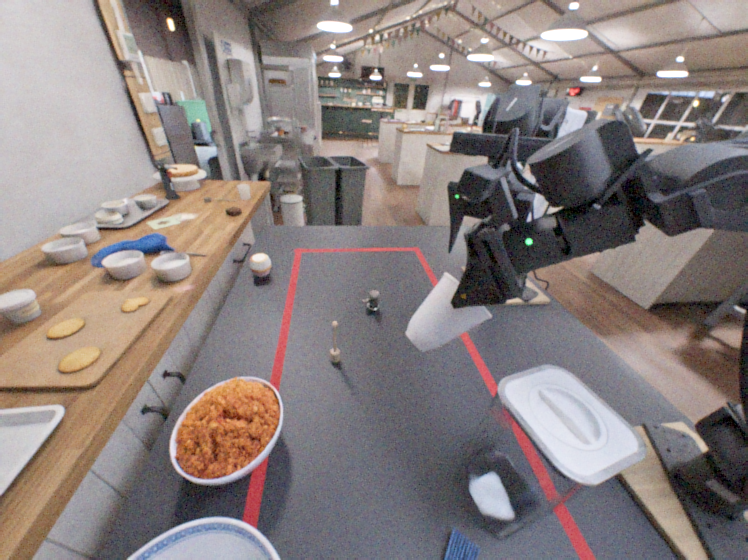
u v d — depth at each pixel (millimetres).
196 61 2123
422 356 605
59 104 1037
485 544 352
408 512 375
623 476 415
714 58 5296
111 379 488
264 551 310
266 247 991
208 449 349
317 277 845
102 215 1014
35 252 829
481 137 347
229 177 2619
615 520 380
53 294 672
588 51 7006
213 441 359
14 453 384
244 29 3283
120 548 333
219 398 384
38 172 962
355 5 4766
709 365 1776
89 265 785
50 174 1003
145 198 1168
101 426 424
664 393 1580
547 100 418
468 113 12380
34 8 954
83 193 1133
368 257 967
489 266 324
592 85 8151
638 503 395
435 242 1097
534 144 318
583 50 7058
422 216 3690
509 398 294
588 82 8281
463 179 274
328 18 3031
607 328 2028
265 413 397
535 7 6288
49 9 1003
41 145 973
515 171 298
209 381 528
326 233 1116
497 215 313
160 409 543
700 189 204
